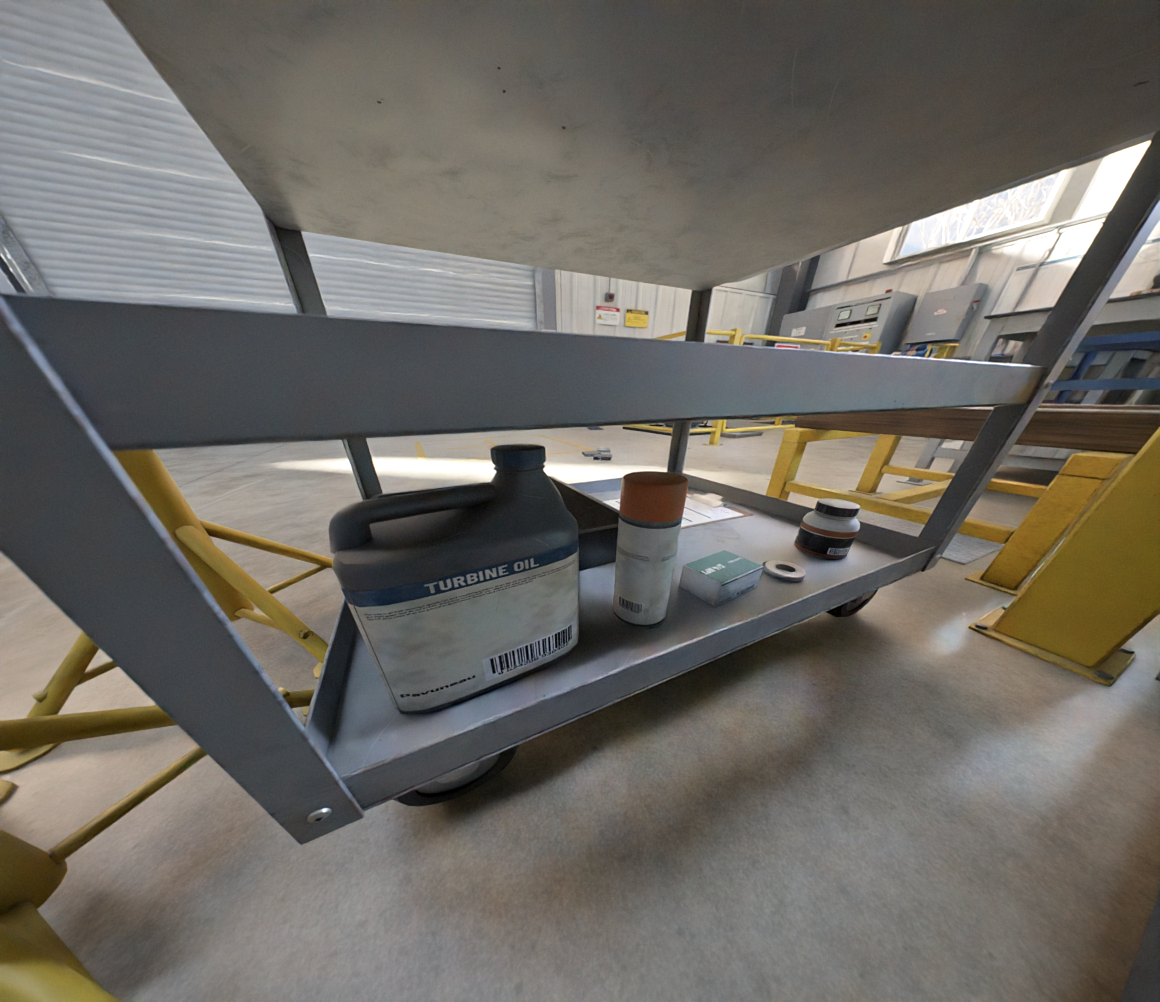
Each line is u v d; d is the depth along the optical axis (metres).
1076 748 0.375
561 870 0.282
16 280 2.303
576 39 0.225
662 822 0.313
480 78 0.252
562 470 1.780
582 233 0.495
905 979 0.228
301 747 0.173
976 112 0.287
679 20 0.214
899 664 0.492
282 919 0.257
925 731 0.395
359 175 0.361
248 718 0.154
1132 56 0.240
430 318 3.320
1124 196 0.331
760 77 0.253
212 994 0.225
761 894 0.268
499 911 0.260
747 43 0.229
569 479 1.589
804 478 1.568
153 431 0.103
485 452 2.368
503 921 0.255
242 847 0.299
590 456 2.162
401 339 0.119
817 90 0.265
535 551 0.256
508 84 0.257
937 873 0.279
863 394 0.250
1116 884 0.271
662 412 0.180
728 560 0.459
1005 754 0.369
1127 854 0.289
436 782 0.312
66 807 0.329
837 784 0.342
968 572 0.741
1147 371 2.801
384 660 0.242
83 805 0.331
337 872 0.282
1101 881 0.273
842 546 0.522
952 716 0.413
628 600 0.370
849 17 0.213
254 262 2.688
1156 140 0.312
